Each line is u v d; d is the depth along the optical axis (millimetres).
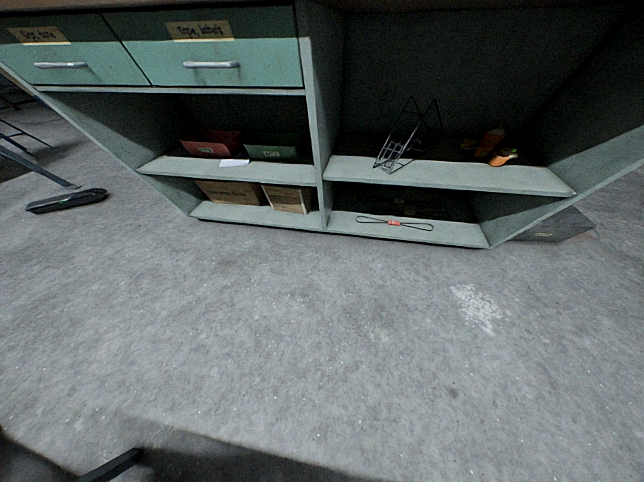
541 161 682
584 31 545
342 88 758
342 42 618
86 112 616
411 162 699
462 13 550
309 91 418
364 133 905
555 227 863
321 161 601
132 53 405
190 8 332
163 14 344
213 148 803
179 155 860
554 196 617
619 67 505
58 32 392
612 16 516
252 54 375
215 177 740
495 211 866
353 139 857
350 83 743
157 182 867
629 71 483
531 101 706
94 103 631
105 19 367
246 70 401
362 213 1037
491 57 621
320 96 470
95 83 475
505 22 553
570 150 591
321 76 451
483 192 971
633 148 453
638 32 478
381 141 836
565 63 607
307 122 909
